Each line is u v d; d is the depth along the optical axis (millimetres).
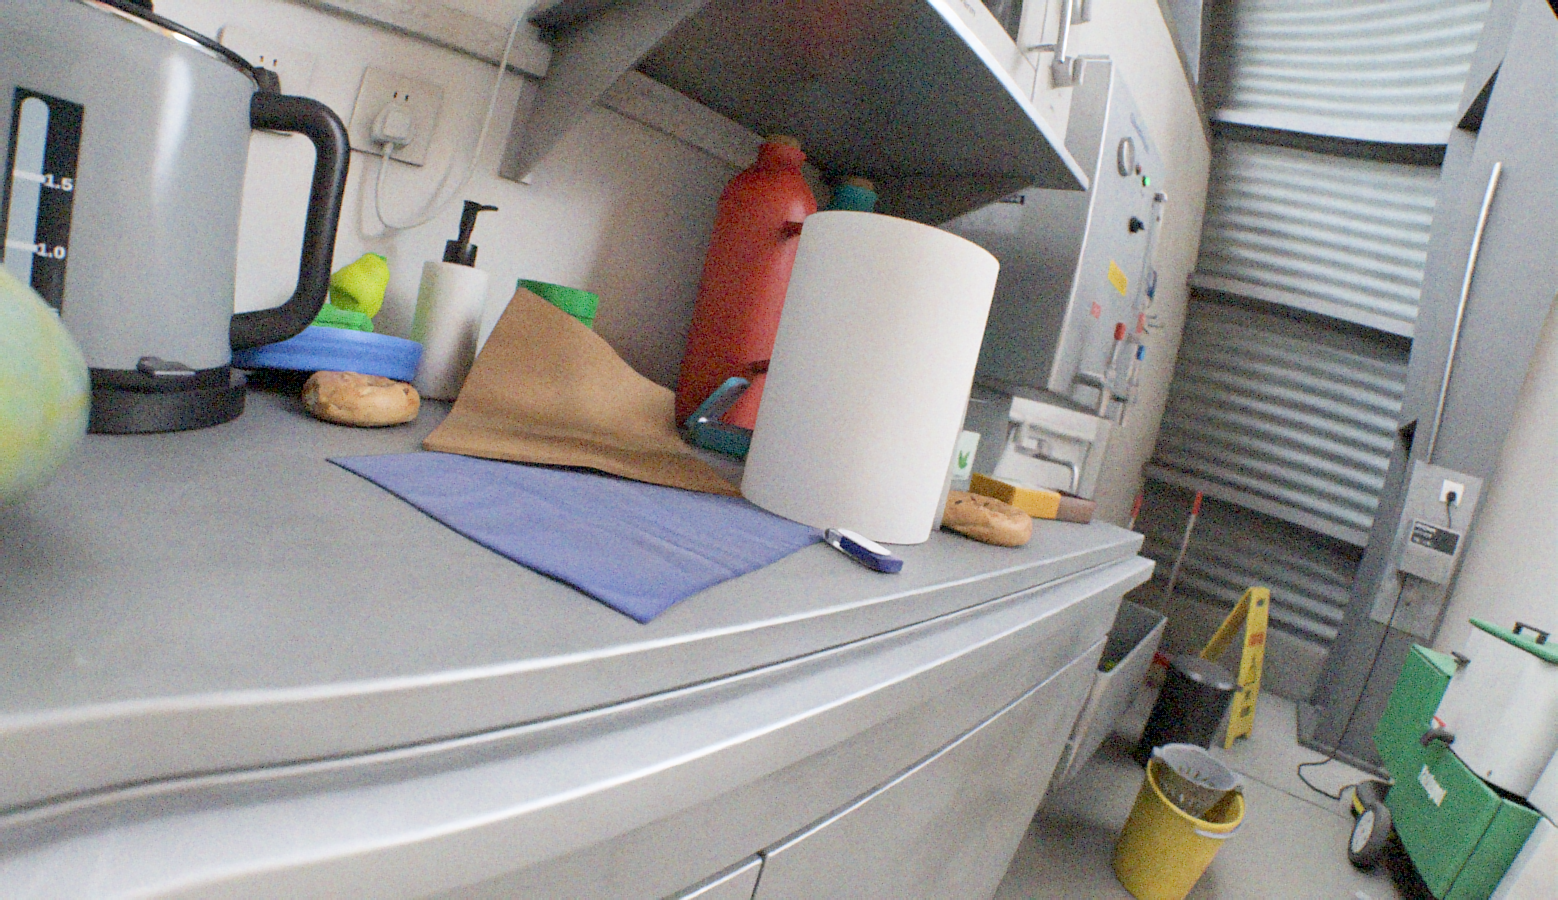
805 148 884
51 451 113
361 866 119
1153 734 1849
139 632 118
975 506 495
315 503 239
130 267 230
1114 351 992
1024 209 974
